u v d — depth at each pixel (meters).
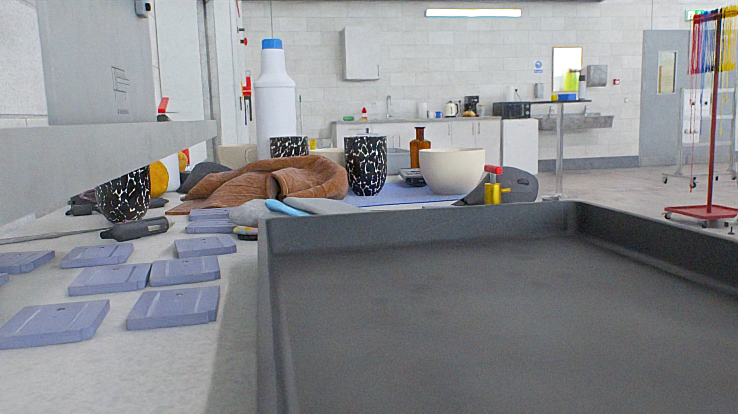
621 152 9.768
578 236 0.619
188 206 0.922
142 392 0.303
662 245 0.498
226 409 0.283
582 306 0.403
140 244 0.668
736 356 0.316
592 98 9.547
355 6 8.686
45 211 1.103
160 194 1.068
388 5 8.770
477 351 0.332
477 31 9.062
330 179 0.923
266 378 0.222
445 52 9.017
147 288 0.491
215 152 1.535
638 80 9.648
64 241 0.698
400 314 0.397
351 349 0.340
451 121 8.579
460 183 0.961
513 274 0.486
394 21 8.817
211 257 0.561
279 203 0.686
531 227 0.624
